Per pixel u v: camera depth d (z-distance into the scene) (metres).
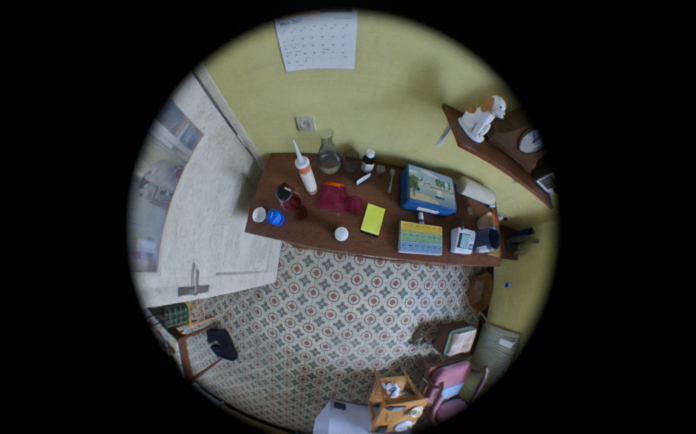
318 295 1.378
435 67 0.198
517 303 0.760
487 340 0.921
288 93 0.365
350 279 1.417
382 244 0.612
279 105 0.417
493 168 0.458
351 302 1.366
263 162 0.813
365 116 0.453
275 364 1.159
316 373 1.154
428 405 0.933
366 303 1.363
